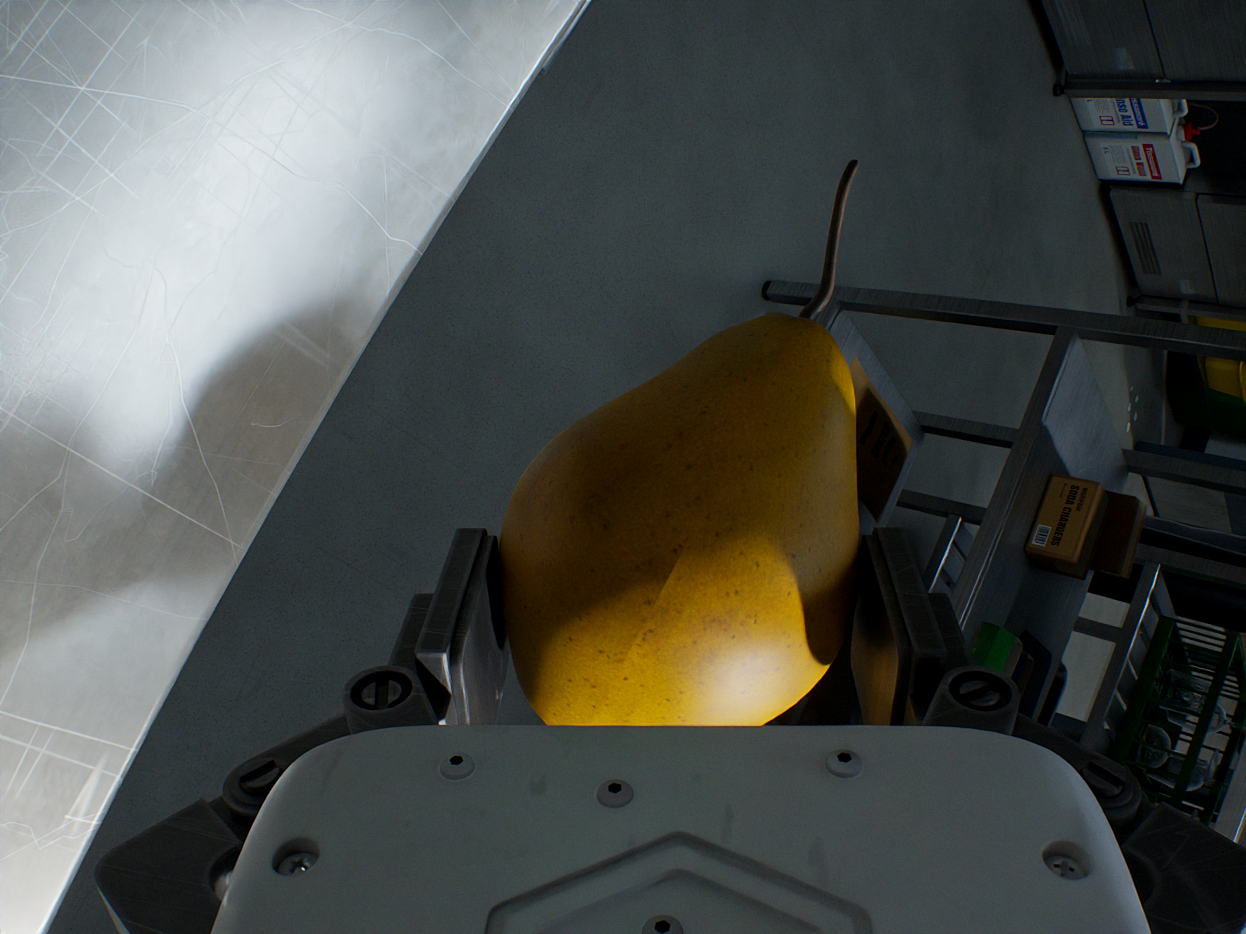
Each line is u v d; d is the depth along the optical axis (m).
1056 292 2.711
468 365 1.372
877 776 0.116
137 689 0.207
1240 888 0.123
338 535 1.278
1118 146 2.636
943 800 0.112
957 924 0.098
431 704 0.160
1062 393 1.413
